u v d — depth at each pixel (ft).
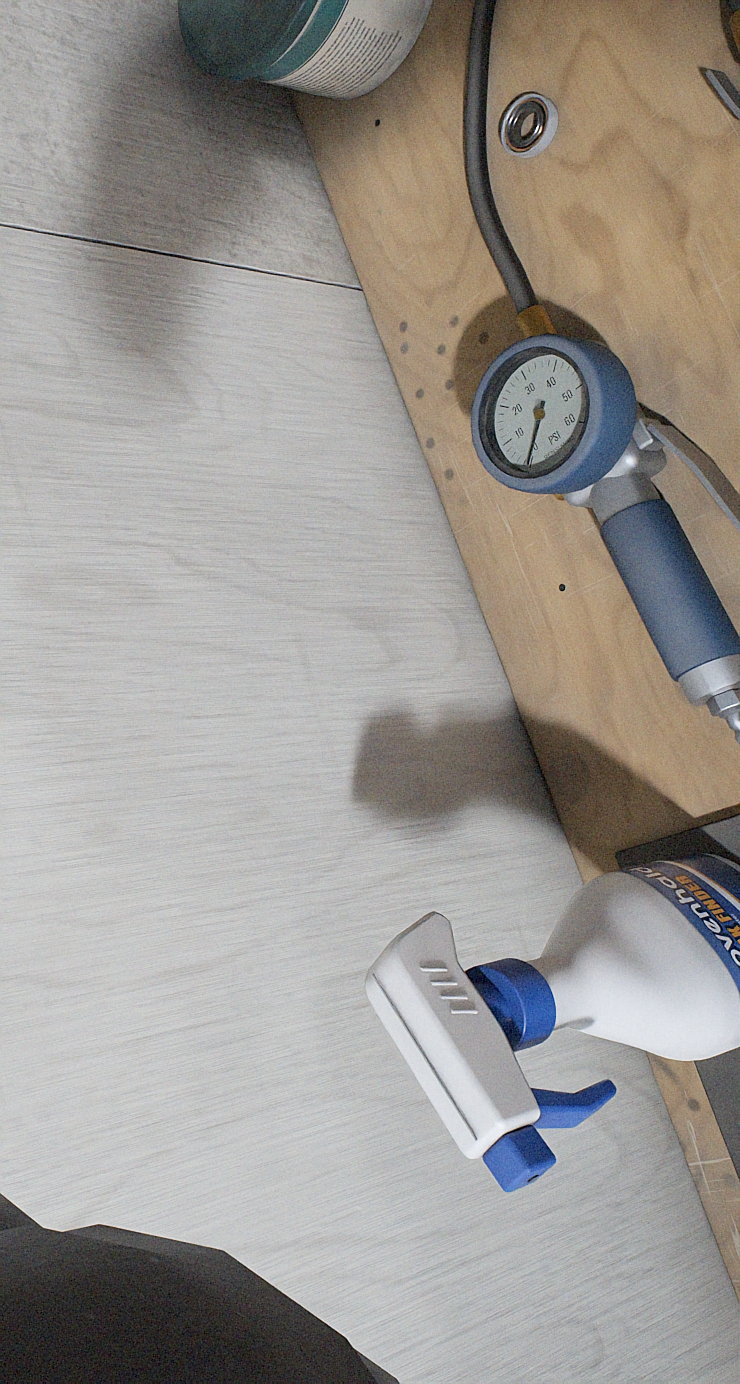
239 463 2.129
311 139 2.627
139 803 1.733
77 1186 1.464
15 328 1.990
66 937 1.591
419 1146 1.735
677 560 1.873
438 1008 1.452
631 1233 1.866
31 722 1.698
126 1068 1.558
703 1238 1.936
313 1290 1.563
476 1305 1.676
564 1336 1.728
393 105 2.436
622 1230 1.860
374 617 2.142
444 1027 1.432
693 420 1.938
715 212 1.903
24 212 2.115
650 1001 1.592
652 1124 1.981
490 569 2.264
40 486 1.880
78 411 1.985
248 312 2.313
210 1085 1.608
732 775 1.897
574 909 1.712
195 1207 1.528
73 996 1.562
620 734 2.052
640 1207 1.896
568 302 2.119
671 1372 1.797
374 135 2.479
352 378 2.393
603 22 2.055
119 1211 1.477
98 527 1.905
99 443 1.980
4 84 2.228
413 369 2.406
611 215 2.049
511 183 2.211
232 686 1.911
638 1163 1.931
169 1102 1.569
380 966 1.517
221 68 2.388
